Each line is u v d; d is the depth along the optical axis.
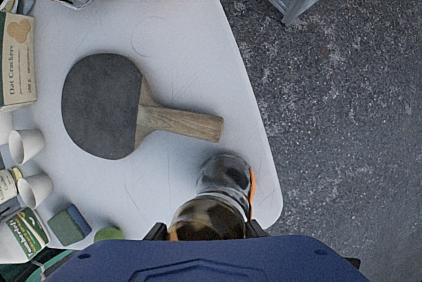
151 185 0.311
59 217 0.321
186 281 0.052
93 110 0.287
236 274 0.055
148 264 0.061
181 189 0.306
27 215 0.342
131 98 0.272
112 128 0.287
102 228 0.315
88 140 0.300
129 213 0.329
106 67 0.269
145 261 0.063
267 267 0.057
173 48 0.267
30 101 0.294
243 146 0.282
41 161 0.339
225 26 0.254
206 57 0.265
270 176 0.286
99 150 0.299
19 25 0.241
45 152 0.332
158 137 0.294
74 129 0.301
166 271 0.056
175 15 0.257
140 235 0.336
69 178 0.334
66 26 0.276
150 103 0.270
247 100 0.270
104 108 0.283
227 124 0.279
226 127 0.280
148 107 0.267
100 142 0.296
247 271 0.056
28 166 0.349
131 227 0.335
